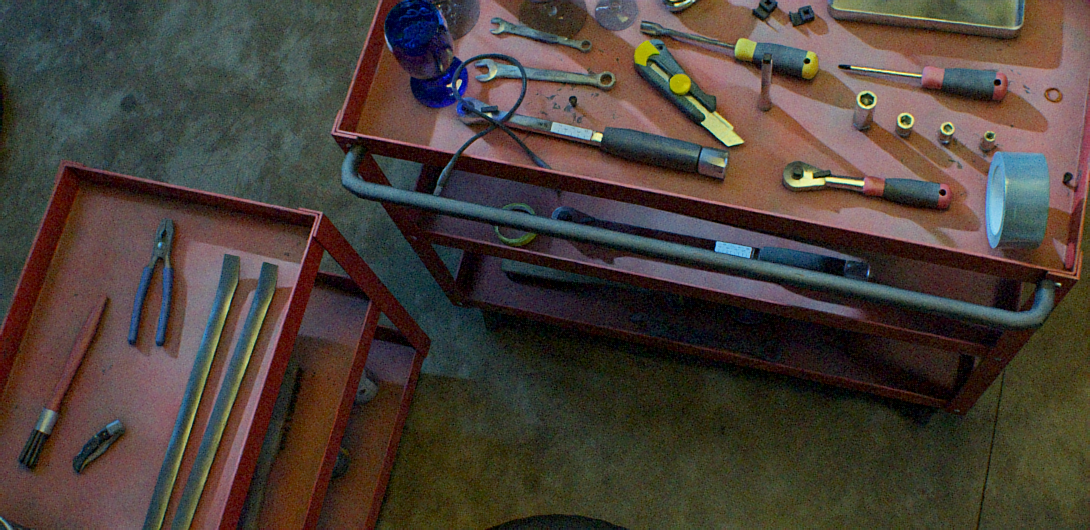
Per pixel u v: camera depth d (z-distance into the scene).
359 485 2.141
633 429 2.232
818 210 1.481
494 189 1.908
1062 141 1.469
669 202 1.477
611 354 2.278
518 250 1.819
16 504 1.602
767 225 1.466
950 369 2.075
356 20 2.558
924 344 1.749
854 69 1.520
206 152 2.509
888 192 1.456
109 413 1.624
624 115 1.549
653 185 1.516
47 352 1.662
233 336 1.634
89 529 1.579
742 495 2.173
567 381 2.273
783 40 1.553
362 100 1.591
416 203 1.493
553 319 2.149
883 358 2.095
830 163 1.496
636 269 1.841
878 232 1.463
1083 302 2.198
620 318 2.173
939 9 1.537
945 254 1.408
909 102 1.507
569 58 1.582
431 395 2.297
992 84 1.469
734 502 2.171
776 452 2.188
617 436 2.231
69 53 2.627
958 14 1.532
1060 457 2.123
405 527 2.229
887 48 1.532
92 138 2.555
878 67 1.526
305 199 2.449
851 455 2.170
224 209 1.691
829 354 2.108
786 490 2.166
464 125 1.572
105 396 1.631
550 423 2.254
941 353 2.085
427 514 2.232
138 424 1.614
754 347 2.118
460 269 2.190
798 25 1.556
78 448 1.614
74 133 2.564
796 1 1.567
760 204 1.492
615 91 1.560
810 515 2.148
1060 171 1.458
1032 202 1.342
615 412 2.245
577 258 1.858
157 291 1.668
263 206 1.632
